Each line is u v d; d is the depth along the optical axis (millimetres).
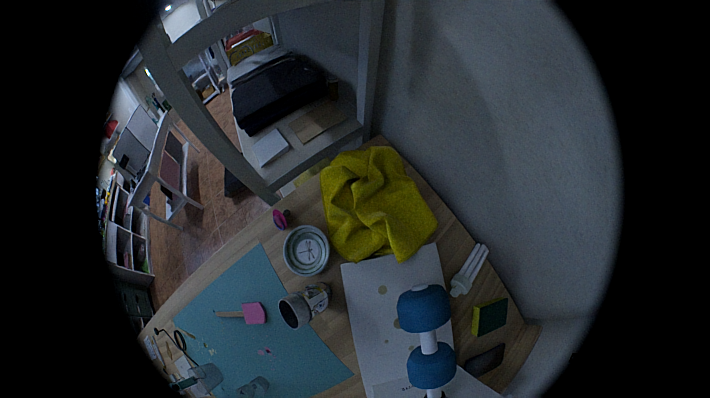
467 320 245
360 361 201
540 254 184
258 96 414
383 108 416
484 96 183
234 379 142
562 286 121
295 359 205
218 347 176
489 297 262
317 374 195
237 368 163
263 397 137
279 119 462
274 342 216
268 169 385
